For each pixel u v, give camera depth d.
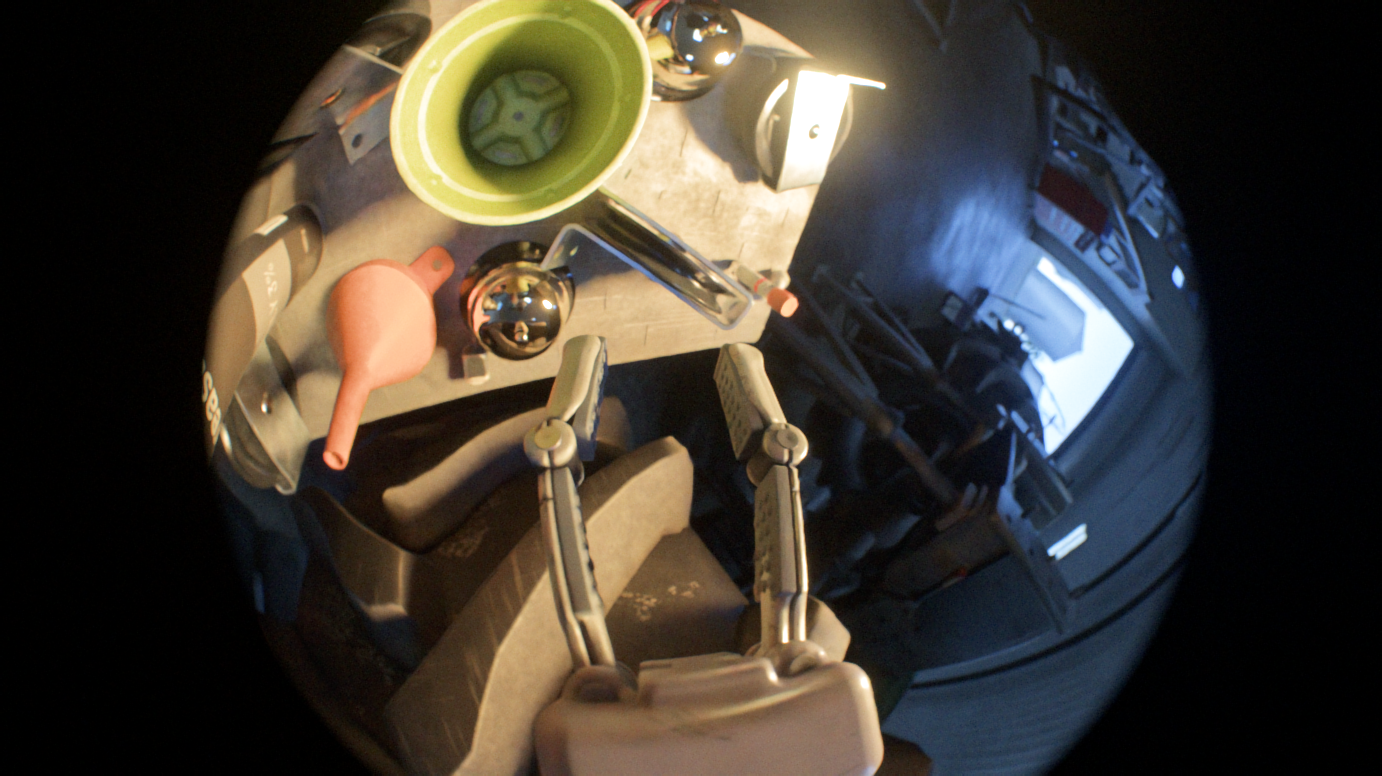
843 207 0.925
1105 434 2.970
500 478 0.309
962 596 0.446
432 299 0.133
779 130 0.152
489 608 0.131
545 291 0.151
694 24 0.069
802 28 0.355
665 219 0.196
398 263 0.104
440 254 0.121
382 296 0.095
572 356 0.079
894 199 1.018
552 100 0.096
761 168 0.176
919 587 0.570
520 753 0.072
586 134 0.098
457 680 0.081
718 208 0.210
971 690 2.188
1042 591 0.244
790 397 1.837
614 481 0.271
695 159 0.171
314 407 0.094
